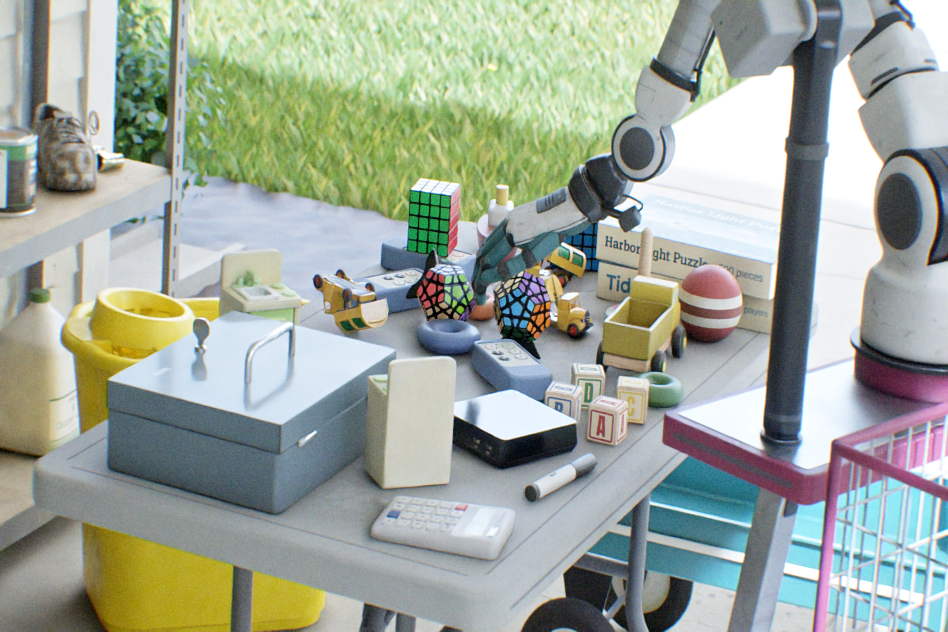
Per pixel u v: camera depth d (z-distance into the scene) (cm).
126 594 463.8
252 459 304.8
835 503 290.3
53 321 508.2
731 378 361.3
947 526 459.3
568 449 330.1
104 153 519.5
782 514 296.5
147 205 510.8
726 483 472.4
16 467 503.7
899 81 316.4
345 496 312.3
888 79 318.5
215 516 303.6
